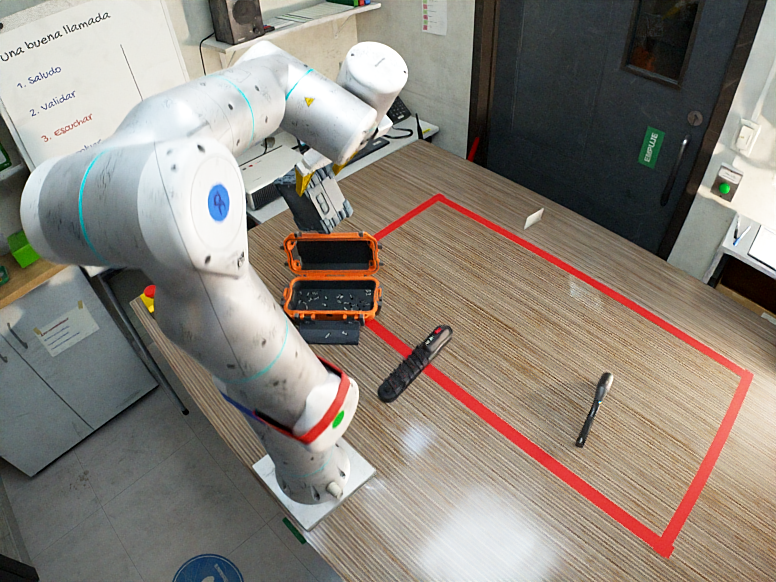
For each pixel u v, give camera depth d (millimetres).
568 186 1969
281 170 1762
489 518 866
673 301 1258
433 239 1475
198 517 1603
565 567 781
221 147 326
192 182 292
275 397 506
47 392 1522
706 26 1204
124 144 358
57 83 1120
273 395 500
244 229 365
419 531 853
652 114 1514
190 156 292
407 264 1397
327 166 1000
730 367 1081
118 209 288
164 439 1841
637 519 834
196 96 414
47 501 1593
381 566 804
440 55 1953
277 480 909
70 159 317
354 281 1300
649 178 1663
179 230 288
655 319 1213
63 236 308
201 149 306
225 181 333
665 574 746
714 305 1239
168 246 294
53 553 1440
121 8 1163
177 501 1645
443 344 1164
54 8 1024
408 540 841
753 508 812
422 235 1490
